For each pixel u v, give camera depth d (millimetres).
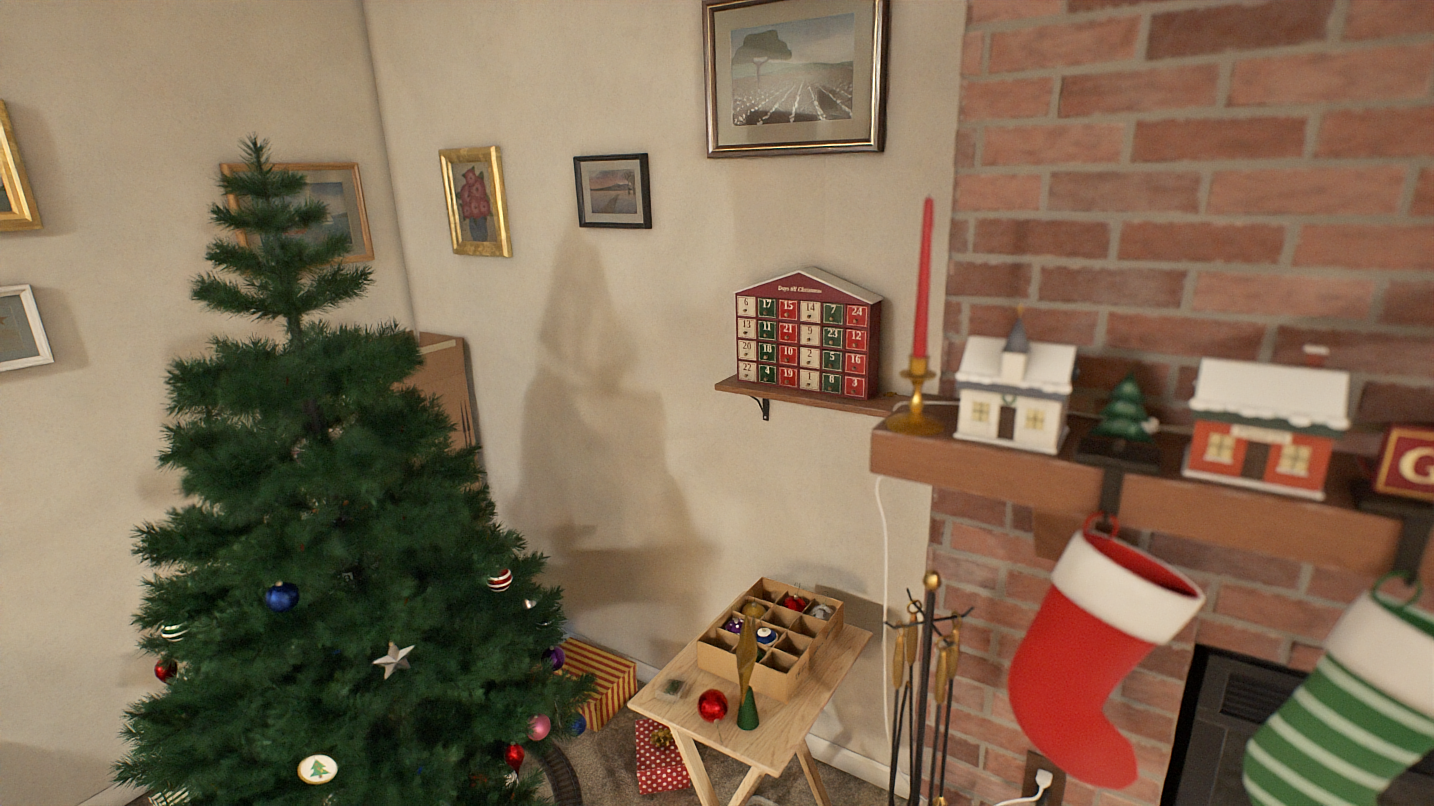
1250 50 896
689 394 2076
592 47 1921
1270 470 840
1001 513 1236
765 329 1776
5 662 1834
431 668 1571
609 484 2367
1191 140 951
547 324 2313
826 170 1667
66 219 1811
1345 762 826
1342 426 790
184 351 2073
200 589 1511
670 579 2337
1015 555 1243
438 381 2468
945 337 1201
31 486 1828
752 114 1714
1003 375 976
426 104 2331
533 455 2538
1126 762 981
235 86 2085
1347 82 855
